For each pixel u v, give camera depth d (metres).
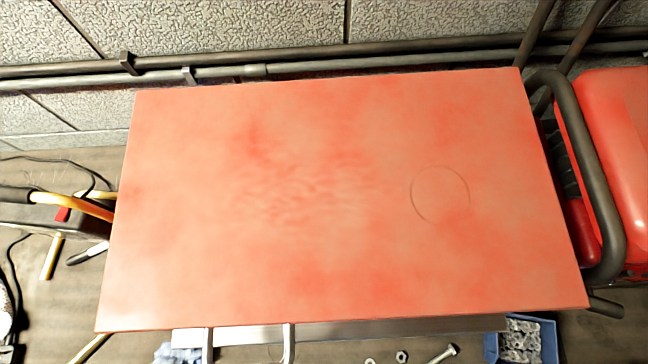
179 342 0.441
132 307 0.340
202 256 0.356
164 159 0.397
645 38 0.637
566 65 0.593
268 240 0.359
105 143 0.914
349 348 0.641
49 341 0.664
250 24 0.559
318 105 0.416
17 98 0.713
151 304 0.341
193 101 0.424
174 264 0.354
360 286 0.340
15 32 0.551
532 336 0.624
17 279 0.708
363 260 0.349
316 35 0.589
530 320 0.644
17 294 0.690
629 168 0.385
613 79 0.425
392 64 0.636
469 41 0.599
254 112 0.415
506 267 0.341
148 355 0.649
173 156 0.398
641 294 0.657
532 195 0.367
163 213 0.374
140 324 0.334
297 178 0.383
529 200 0.365
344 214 0.366
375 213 0.366
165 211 0.375
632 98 0.411
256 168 0.389
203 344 0.358
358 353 0.638
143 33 0.566
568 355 0.625
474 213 0.362
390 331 0.437
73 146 0.920
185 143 0.404
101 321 0.337
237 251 0.356
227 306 0.338
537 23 0.525
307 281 0.343
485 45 0.606
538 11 0.514
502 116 0.402
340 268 0.347
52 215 0.556
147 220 0.372
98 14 0.527
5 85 0.642
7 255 0.722
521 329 0.637
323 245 0.355
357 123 0.405
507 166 0.379
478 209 0.363
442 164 0.383
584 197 0.435
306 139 0.400
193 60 0.608
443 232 0.356
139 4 0.513
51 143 0.899
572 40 0.605
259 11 0.536
